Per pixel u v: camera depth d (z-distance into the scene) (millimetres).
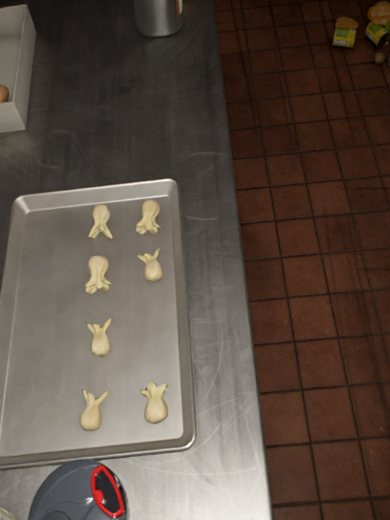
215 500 691
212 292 847
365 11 2598
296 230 1980
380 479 1527
